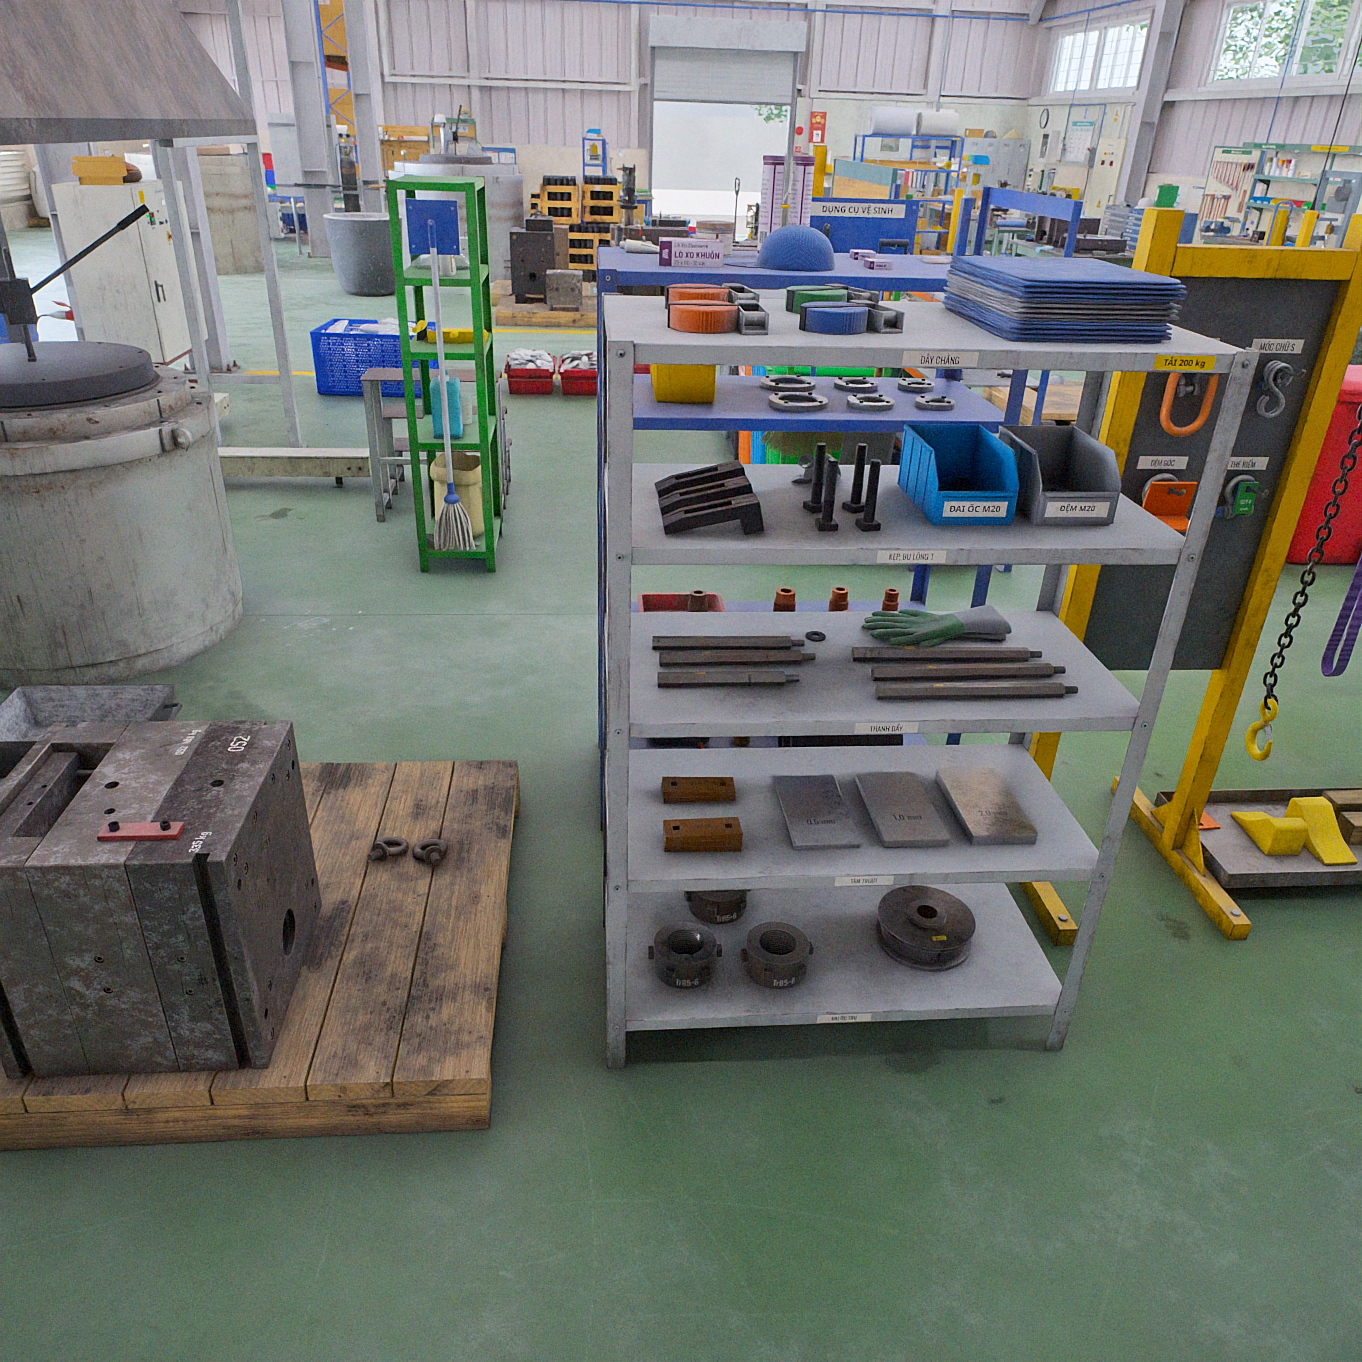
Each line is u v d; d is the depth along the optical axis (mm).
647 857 2144
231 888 1894
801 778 2400
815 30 18642
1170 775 3458
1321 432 2444
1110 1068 2359
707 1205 2029
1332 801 3138
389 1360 1759
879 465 1808
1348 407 4815
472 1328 1809
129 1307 1823
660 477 2100
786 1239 1972
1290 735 3717
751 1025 2292
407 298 11964
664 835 2164
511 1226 1978
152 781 2067
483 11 18304
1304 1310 1882
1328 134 11939
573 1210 2011
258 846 2051
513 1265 1911
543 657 4077
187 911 1902
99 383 3553
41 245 15339
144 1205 1993
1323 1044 2442
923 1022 2464
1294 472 2486
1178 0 14471
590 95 19031
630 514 1718
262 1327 1800
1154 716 1987
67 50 2977
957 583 4879
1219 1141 2195
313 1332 1795
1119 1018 2494
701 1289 1882
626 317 1799
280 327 6140
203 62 4073
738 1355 1783
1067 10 18303
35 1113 2046
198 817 1967
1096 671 2153
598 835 3071
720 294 1860
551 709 3719
